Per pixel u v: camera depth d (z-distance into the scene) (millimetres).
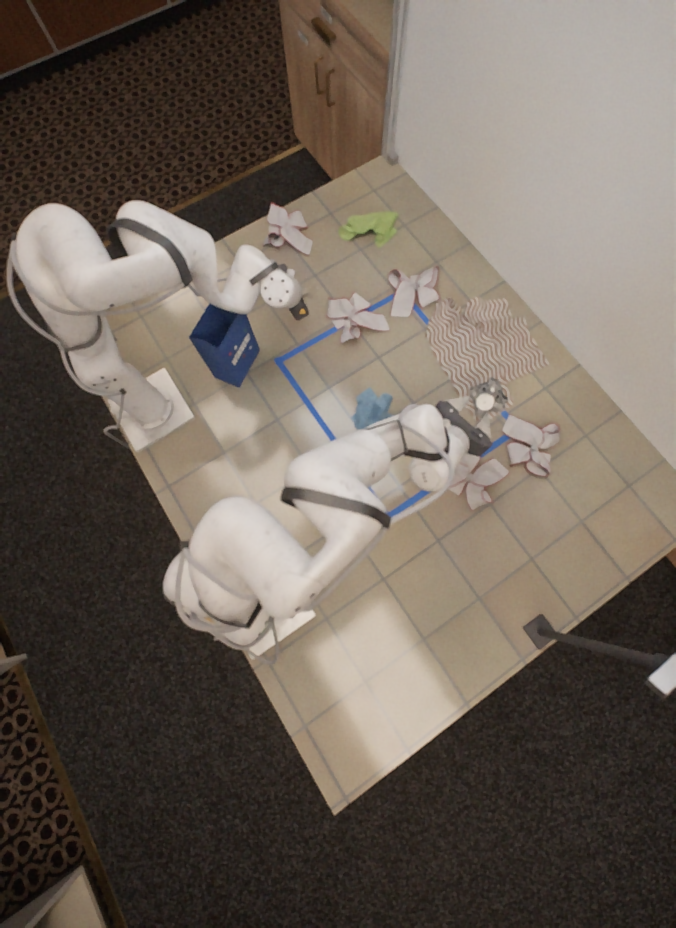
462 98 1094
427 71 1142
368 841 1610
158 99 2630
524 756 1679
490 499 1116
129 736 1709
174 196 2431
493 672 1032
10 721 1728
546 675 1755
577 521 1127
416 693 1022
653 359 1035
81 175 2476
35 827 1632
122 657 1787
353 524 526
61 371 2142
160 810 1642
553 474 1162
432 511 1138
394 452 780
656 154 798
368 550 567
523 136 1007
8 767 1685
